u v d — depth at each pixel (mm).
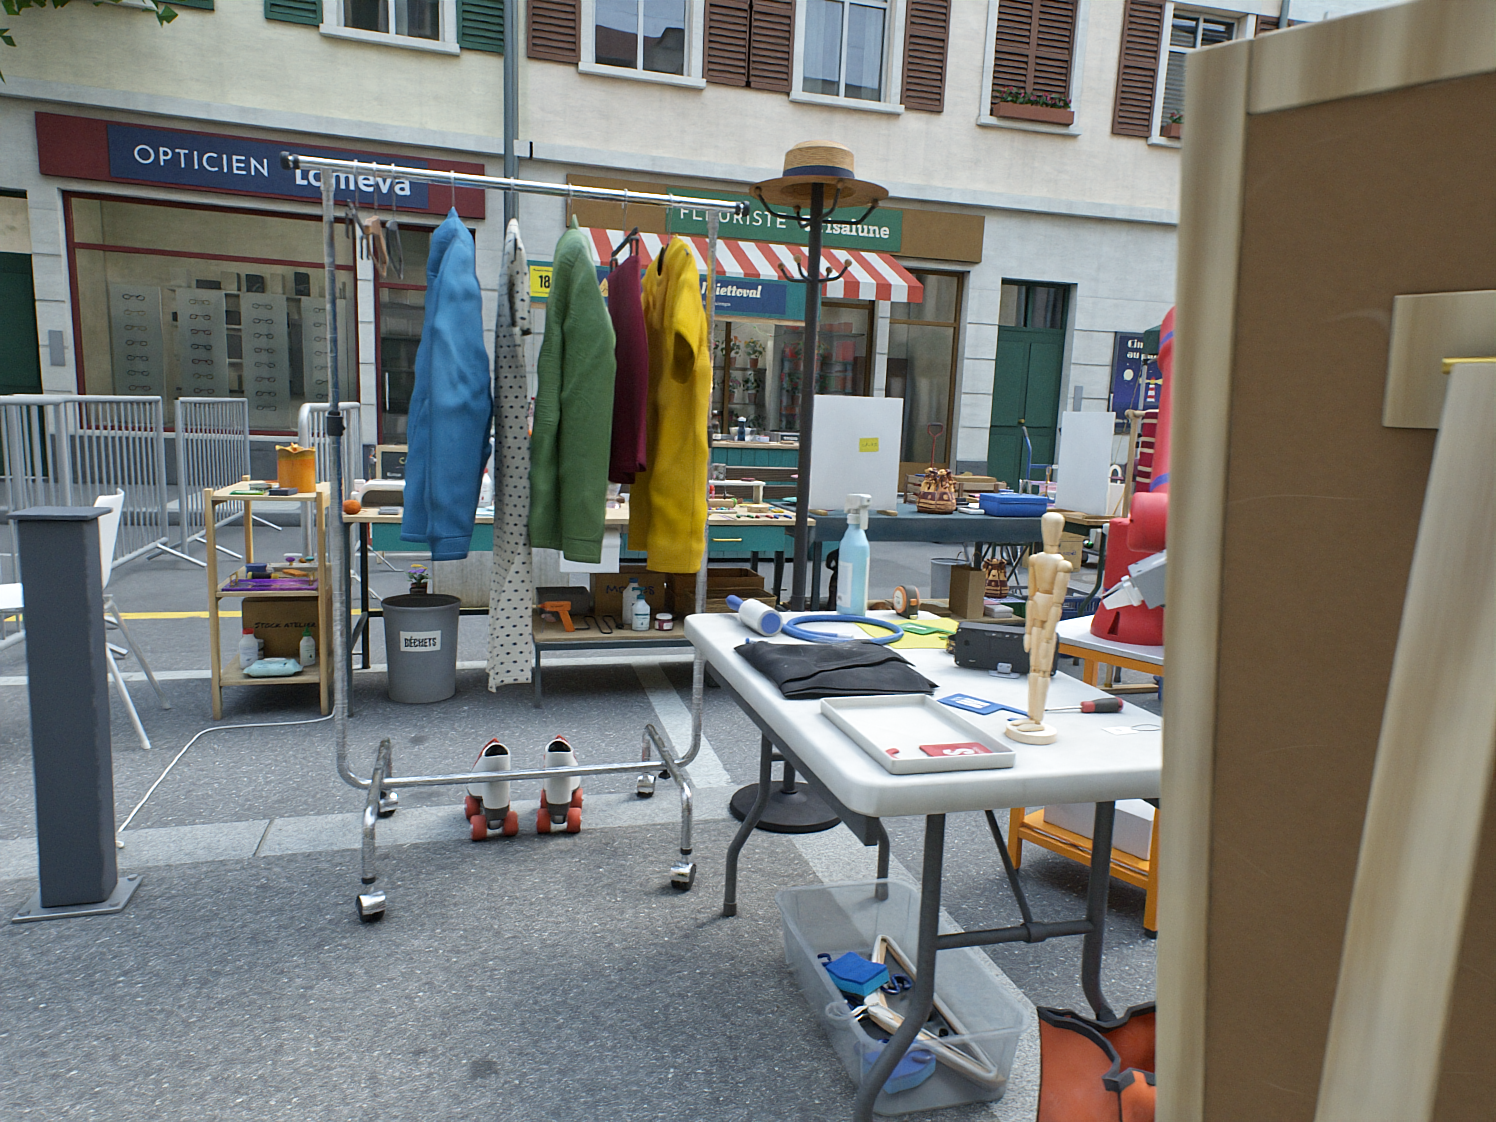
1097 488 4688
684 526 2094
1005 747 1219
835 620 2003
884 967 1759
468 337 1877
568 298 1975
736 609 1987
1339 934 739
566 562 3750
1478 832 551
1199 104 651
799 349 12942
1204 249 672
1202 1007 833
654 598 4299
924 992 1283
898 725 1336
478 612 4355
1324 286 632
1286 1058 796
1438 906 556
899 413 4240
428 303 1913
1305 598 690
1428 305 596
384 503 3908
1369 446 639
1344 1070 578
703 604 2343
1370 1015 572
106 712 2005
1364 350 627
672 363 2008
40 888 1975
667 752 2373
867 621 1982
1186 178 668
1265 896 770
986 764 1187
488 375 1942
